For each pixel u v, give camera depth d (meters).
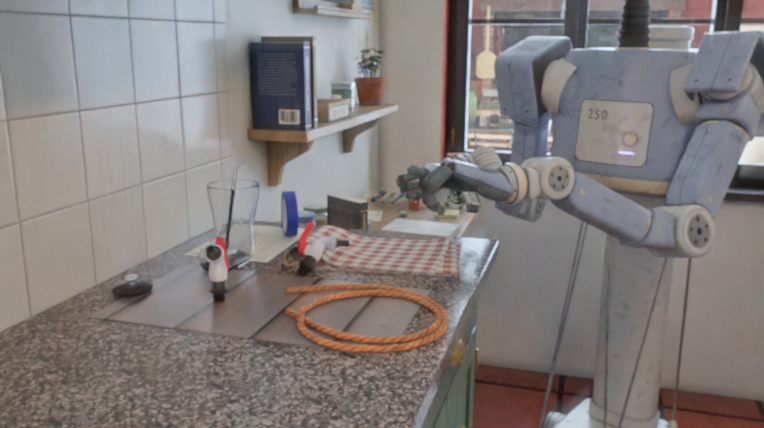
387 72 2.764
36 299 1.078
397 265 1.303
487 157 1.524
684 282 2.630
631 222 1.193
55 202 1.102
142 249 1.331
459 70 2.776
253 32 1.719
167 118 1.379
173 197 1.419
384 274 1.277
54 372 0.894
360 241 1.461
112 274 1.250
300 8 1.927
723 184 1.291
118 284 1.217
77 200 1.149
